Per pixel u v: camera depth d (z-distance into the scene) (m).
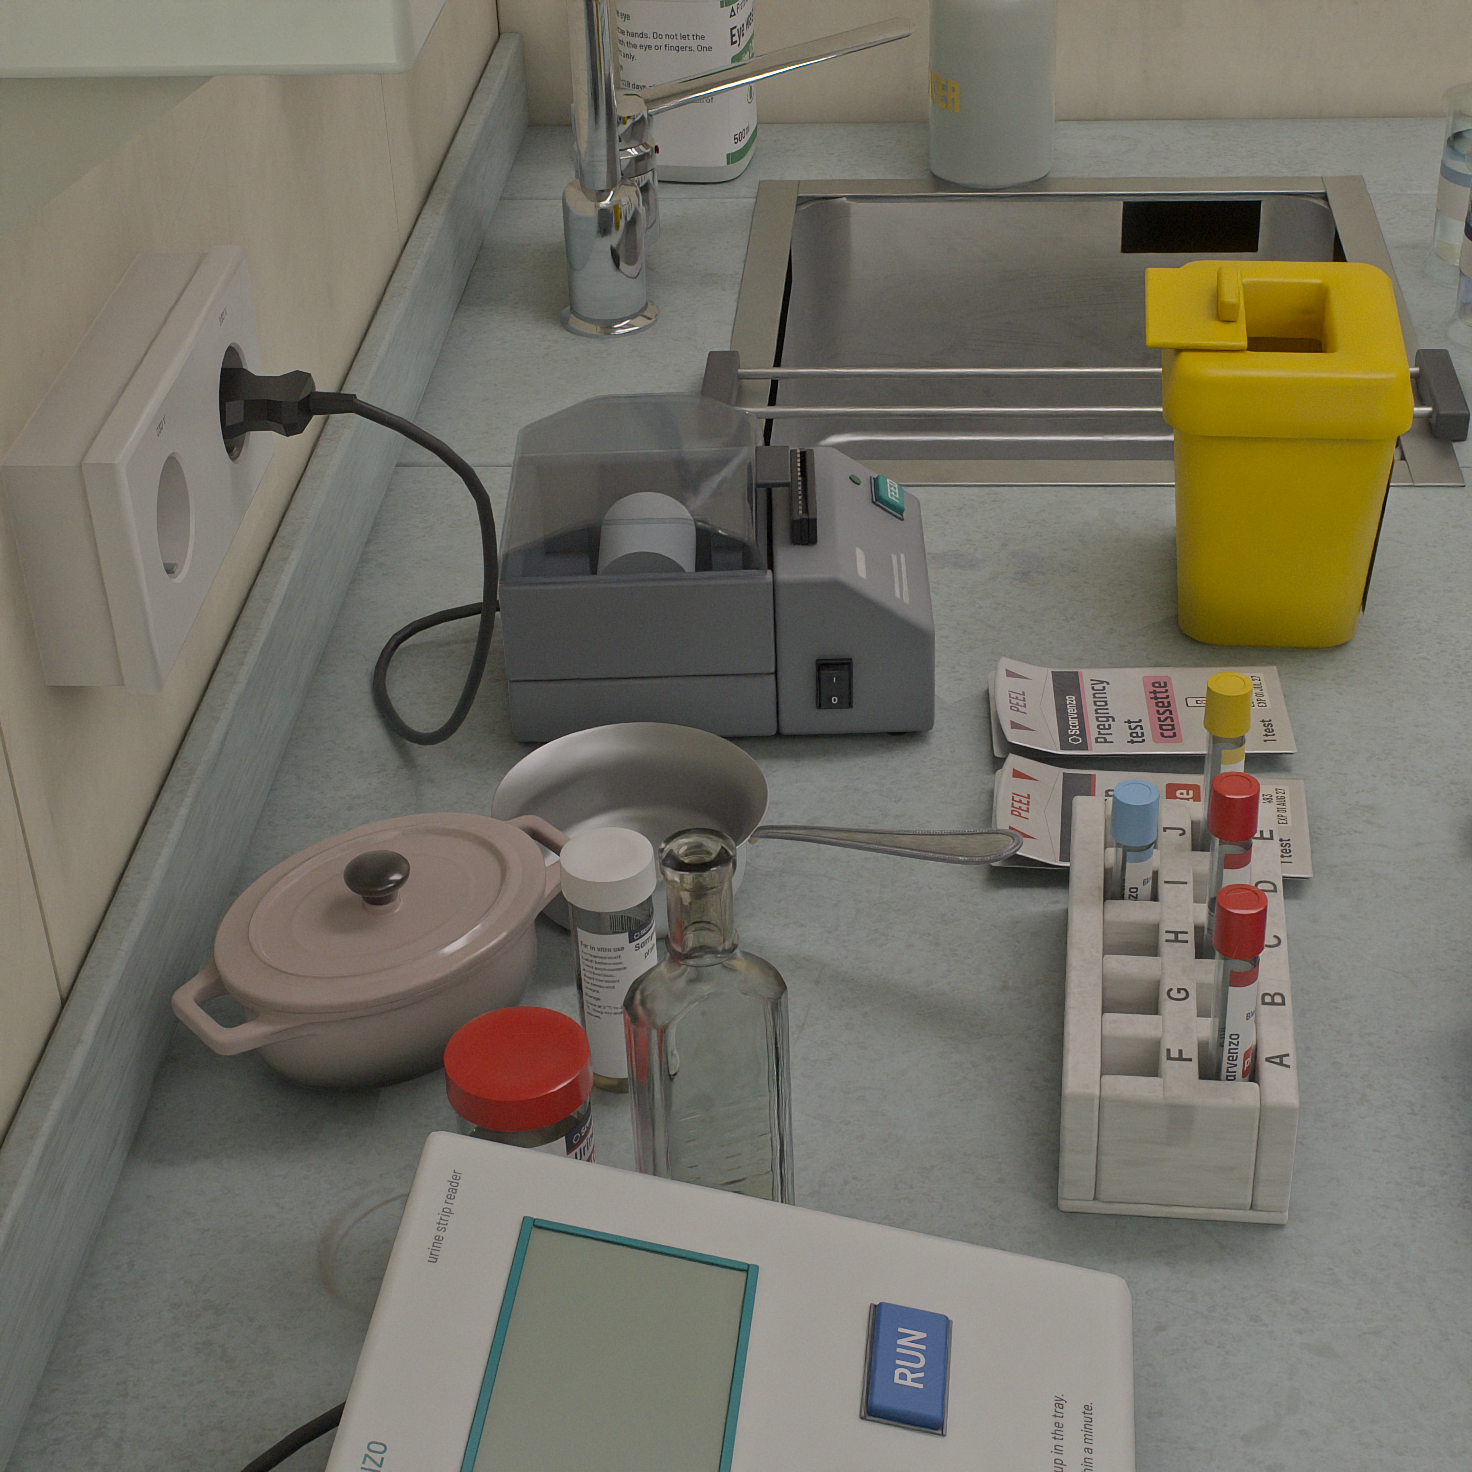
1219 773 0.909
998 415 1.281
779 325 1.430
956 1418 0.691
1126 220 1.542
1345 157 1.568
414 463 1.281
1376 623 1.123
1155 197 1.534
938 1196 0.841
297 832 1.023
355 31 0.315
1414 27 1.593
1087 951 0.863
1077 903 0.884
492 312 1.426
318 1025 0.864
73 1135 0.813
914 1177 0.848
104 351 0.855
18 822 0.808
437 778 1.051
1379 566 1.164
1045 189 1.539
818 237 1.553
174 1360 0.794
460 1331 0.684
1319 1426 0.756
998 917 0.961
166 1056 0.913
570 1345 0.687
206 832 0.956
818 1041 0.907
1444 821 1.001
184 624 0.850
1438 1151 0.850
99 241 0.880
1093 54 1.616
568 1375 0.678
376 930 0.884
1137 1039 0.828
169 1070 0.906
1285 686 1.085
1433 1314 0.791
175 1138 0.877
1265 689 1.067
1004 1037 0.905
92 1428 0.772
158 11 0.316
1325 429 1.035
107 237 0.888
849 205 1.549
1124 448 1.609
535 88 1.654
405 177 1.366
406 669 1.121
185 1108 0.889
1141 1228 0.825
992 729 1.051
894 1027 0.911
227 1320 0.807
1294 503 1.062
